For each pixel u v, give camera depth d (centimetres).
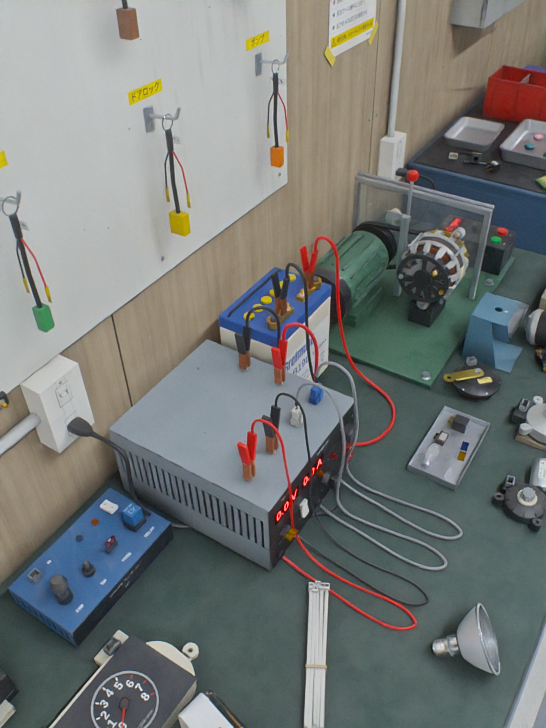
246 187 122.2
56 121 80.9
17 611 98.9
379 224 151.0
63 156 83.7
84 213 90.3
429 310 143.4
